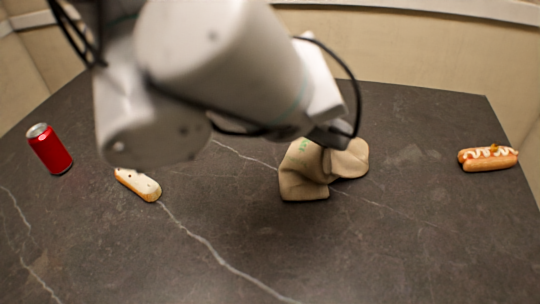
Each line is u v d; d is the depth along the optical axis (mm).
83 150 679
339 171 526
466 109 691
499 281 368
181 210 524
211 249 461
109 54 224
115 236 486
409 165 565
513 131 877
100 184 586
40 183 599
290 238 467
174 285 415
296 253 446
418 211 482
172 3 177
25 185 596
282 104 243
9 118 1134
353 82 288
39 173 625
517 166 532
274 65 204
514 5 611
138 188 530
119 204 542
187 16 167
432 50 783
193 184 571
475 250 412
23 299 389
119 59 219
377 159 585
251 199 534
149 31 180
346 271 416
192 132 234
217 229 489
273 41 194
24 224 509
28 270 431
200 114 233
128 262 446
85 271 433
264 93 215
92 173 613
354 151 547
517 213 450
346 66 283
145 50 178
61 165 603
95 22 119
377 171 561
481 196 489
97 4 105
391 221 473
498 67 753
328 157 529
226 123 713
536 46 674
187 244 470
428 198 500
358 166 534
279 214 505
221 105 211
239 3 158
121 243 474
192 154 268
